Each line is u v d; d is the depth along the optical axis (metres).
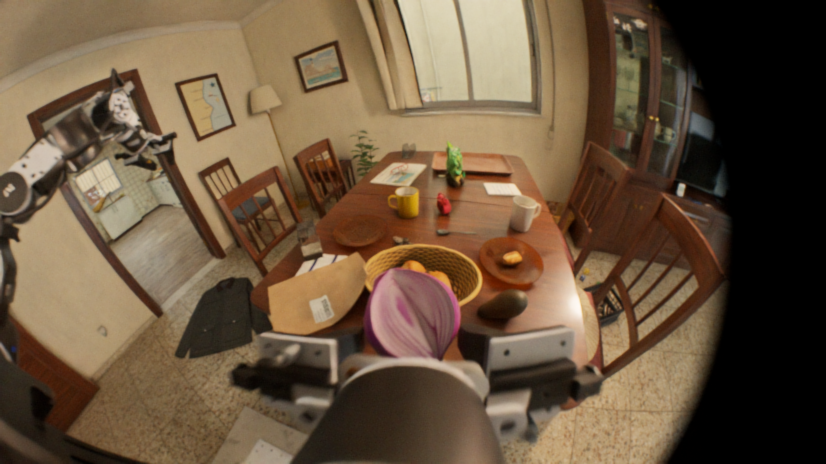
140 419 0.970
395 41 1.276
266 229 2.658
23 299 0.785
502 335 0.074
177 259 2.693
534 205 0.512
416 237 0.685
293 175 3.018
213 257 2.464
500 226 0.603
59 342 1.013
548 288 0.378
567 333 0.055
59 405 0.807
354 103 1.950
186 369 1.294
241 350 1.359
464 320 0.416
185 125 1.772
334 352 0.100
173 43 1.400
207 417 0.987
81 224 1.181
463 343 0.119
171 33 1.338
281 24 1.690
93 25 0.667
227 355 1.345
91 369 1.225
